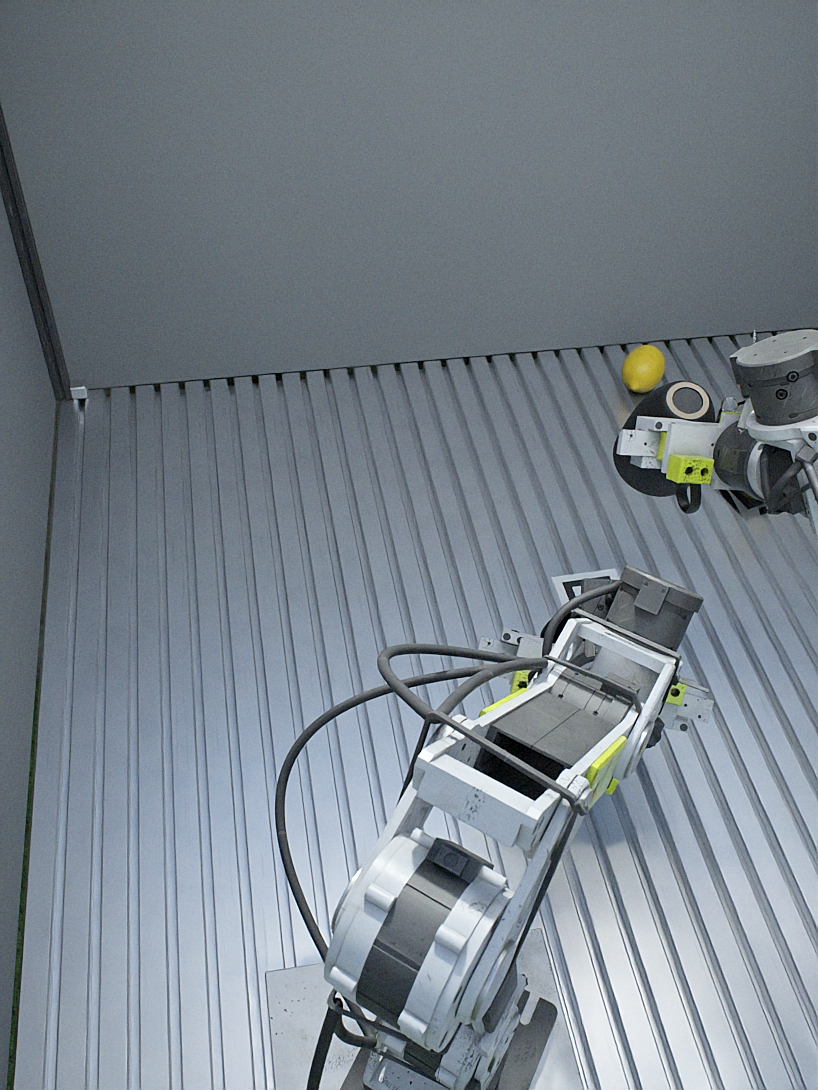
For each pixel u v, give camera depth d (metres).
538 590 1.196
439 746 0.528
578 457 1.360
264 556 1.220
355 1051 0.851
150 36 1.112
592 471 1.331
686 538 1.257
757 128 1.306
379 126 1.223
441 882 0.515
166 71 1.140
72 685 1.107
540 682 0.725
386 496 1.291
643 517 1.278
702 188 1.353
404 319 1.419
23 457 1.152
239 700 1.086
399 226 1.319
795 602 1.194
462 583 1.200
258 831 0.988
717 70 1.244
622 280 1.434
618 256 1.405
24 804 0.990
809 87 1.279
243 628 1.149
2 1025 0.841
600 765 0.594
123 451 1.334
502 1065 0.775
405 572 1.209
